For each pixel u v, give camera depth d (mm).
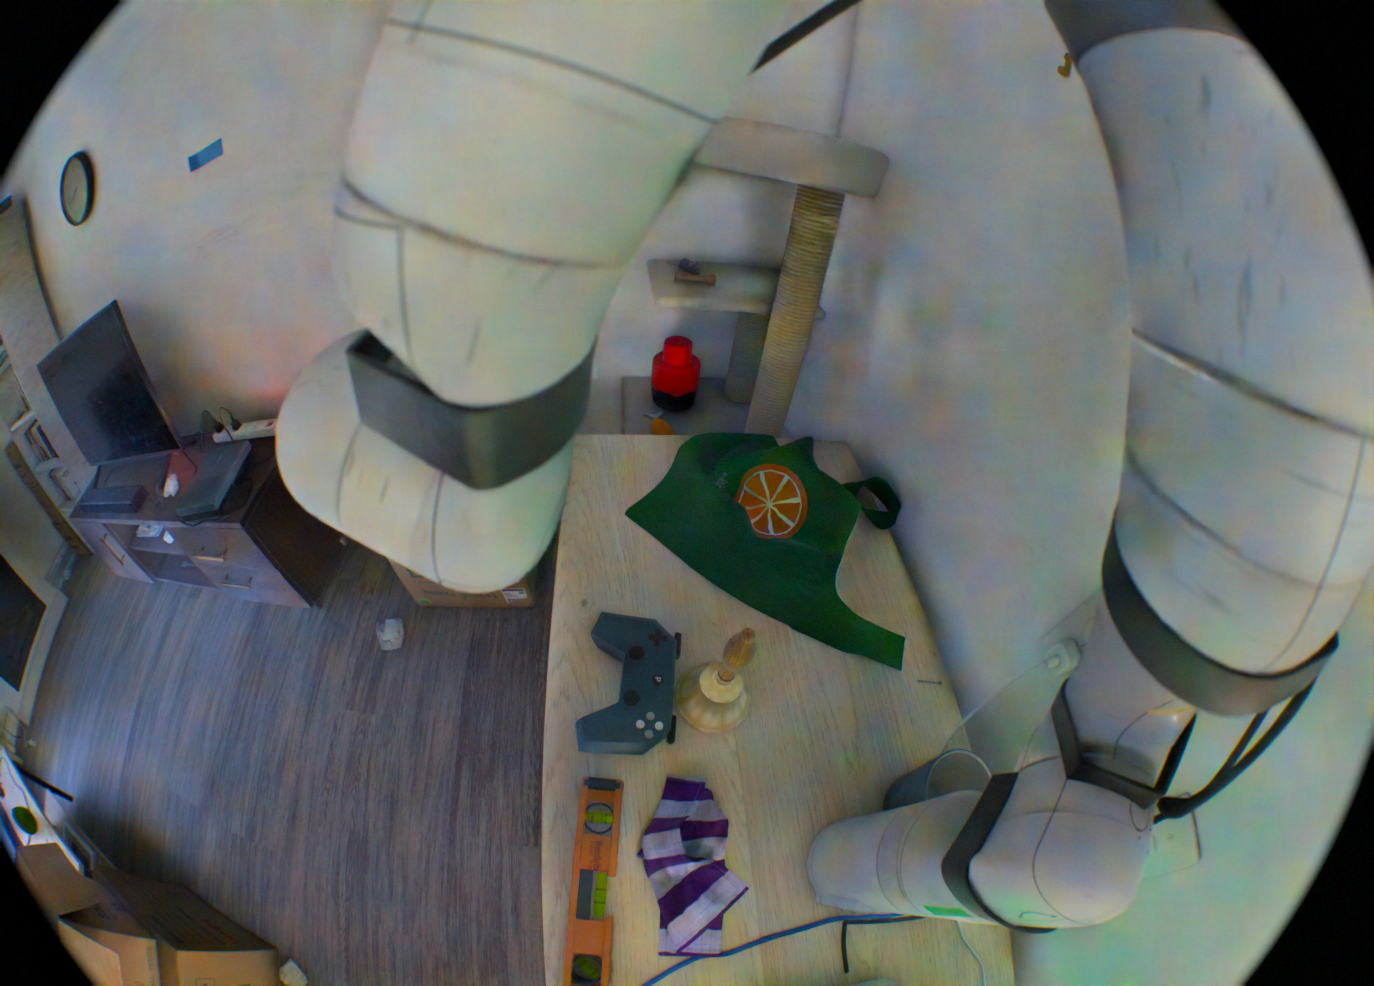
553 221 58
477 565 114
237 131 431
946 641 519
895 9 364
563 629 487
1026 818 121
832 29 505
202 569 884
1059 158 240
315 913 566
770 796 376
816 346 944
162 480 777
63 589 790
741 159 428
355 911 614
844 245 759
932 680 465
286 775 806
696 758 401
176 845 480
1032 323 351
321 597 1217
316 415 95
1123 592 74
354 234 53
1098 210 220
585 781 361
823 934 275
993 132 315
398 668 1109
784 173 426
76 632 714
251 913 474
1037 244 315
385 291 60
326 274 804
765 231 879
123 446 719
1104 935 132
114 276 483
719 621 511
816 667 476
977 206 390
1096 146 187
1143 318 50
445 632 1211
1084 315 278
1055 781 122
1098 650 106
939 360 530
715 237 888
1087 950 139
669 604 522
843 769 394
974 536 477
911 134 471
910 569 618
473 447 84
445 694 1083
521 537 116
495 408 81
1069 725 123
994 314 409
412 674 1105
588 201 58
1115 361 251
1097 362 273
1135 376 60
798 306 636
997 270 388
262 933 446
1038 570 367
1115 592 78
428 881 730
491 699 1095
